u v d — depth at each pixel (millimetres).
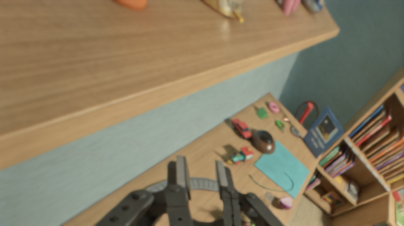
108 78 116
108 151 338
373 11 732
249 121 769
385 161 1048
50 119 94
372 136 1063
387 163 1106
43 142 96
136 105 130
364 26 776
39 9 105
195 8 189
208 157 594
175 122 450
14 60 92
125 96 120
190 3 186
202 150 588
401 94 743
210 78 181
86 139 289
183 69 155
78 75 107
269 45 262
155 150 452
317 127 882
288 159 849
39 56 99
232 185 134
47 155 256
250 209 139
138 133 372
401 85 749
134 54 132
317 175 1474
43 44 101
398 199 1320
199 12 190
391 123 1049
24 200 268
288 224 1456
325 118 826
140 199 91
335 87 1014
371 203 1419
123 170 402
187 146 560
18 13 99
